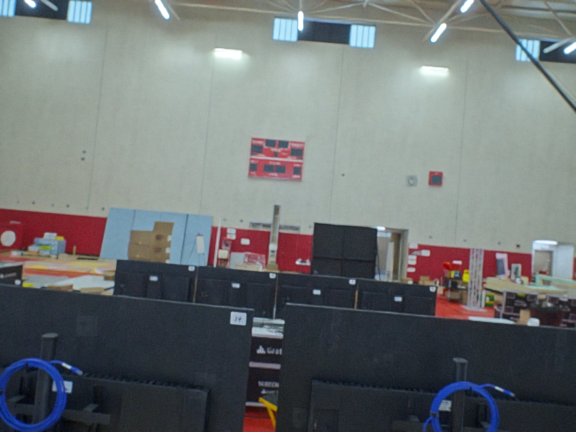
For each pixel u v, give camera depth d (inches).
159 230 288.16
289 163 682.13
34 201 682.89
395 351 63.56
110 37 695.26
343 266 517.92
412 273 679.31
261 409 166.05
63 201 683.30
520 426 60.78
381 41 697.66
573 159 691.14
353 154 689.36
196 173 686.52
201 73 693.60
